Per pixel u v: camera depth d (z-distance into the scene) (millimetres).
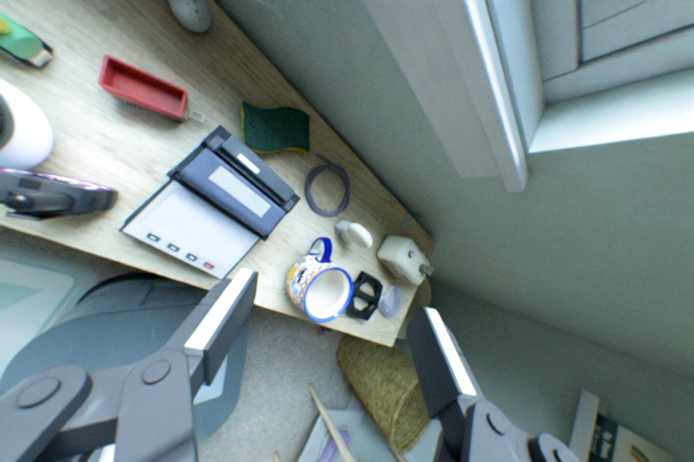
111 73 215
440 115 266
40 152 190
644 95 212
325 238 355
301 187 384
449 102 245
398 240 488
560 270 483
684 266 301
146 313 515
